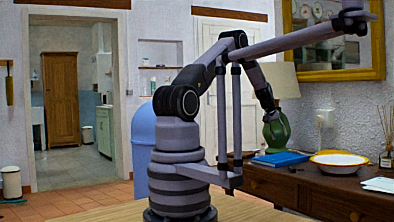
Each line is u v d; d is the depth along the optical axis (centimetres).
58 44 728.2
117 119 446.1
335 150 151.6
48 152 647.1
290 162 142.1
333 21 49.8
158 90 90.7
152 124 261.5
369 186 102.2
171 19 465.8
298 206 125.3
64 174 471.2
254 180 146.8
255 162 147.2
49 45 718.6
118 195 373.6
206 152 499.5
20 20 369.9
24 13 370.7
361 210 101.7
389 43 130.5
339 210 109.0
